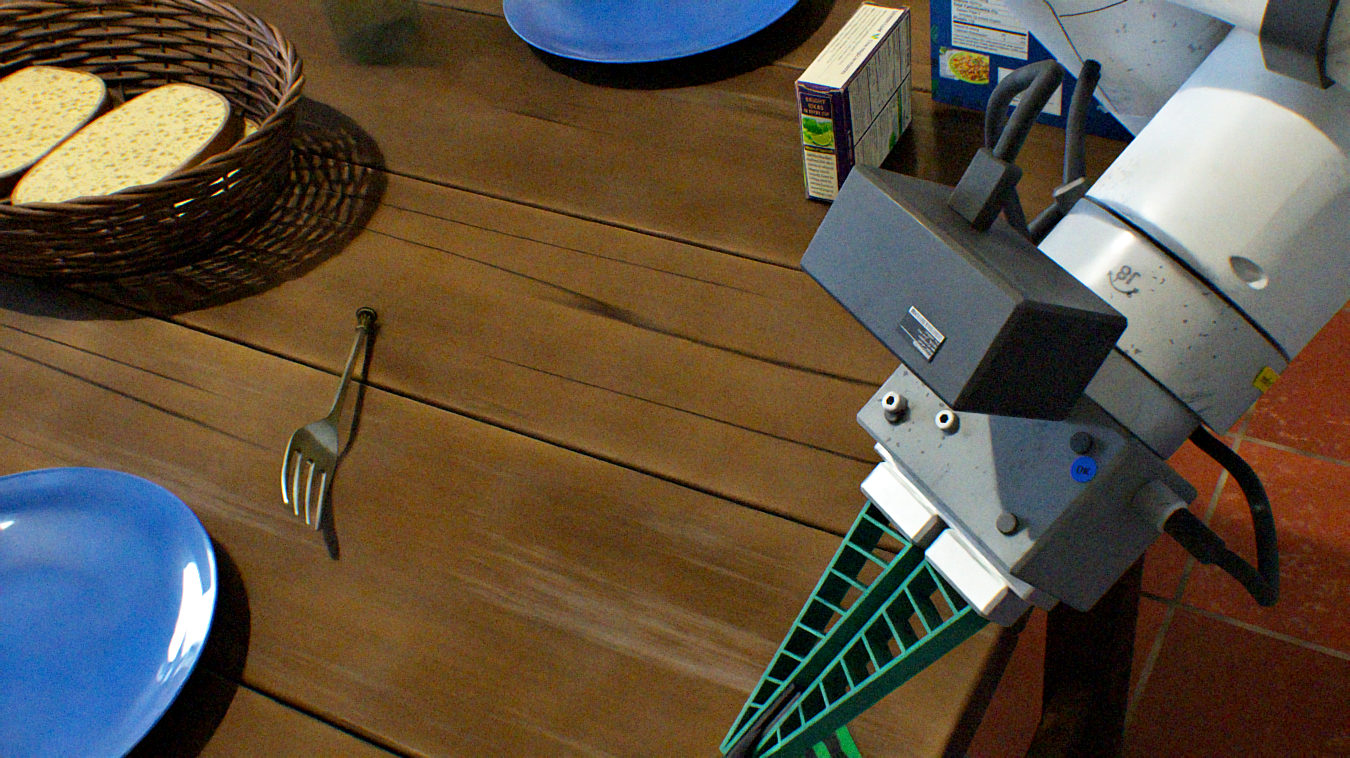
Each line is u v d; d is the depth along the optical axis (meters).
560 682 0.600
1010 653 0.614
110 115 0.903
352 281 0.811
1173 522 0.418
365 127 0.923
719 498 0.662
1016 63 0.818
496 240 0.821
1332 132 0.399
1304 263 0.406
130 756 0.600
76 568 0.671
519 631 0.621
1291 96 0.403
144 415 0.752
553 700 0.594
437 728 0.591
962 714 0.567
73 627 0.646
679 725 0.578
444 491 0.686
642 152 0.865
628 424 0.702
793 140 0.854
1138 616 1.505
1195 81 0.429
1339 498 1.581
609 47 0.939
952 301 0.361
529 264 0.801
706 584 0.627
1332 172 0.400
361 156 0.900
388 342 0.769
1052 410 0.381
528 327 0.763
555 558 0.648
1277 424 1.668
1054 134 0.826
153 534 0.672
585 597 0.630
